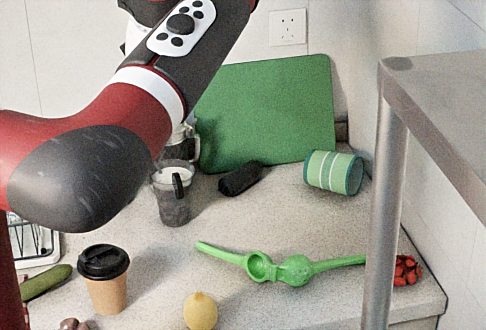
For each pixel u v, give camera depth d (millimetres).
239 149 1837
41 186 759
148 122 818
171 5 1120
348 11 1793
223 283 1529
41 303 1483
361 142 1863
